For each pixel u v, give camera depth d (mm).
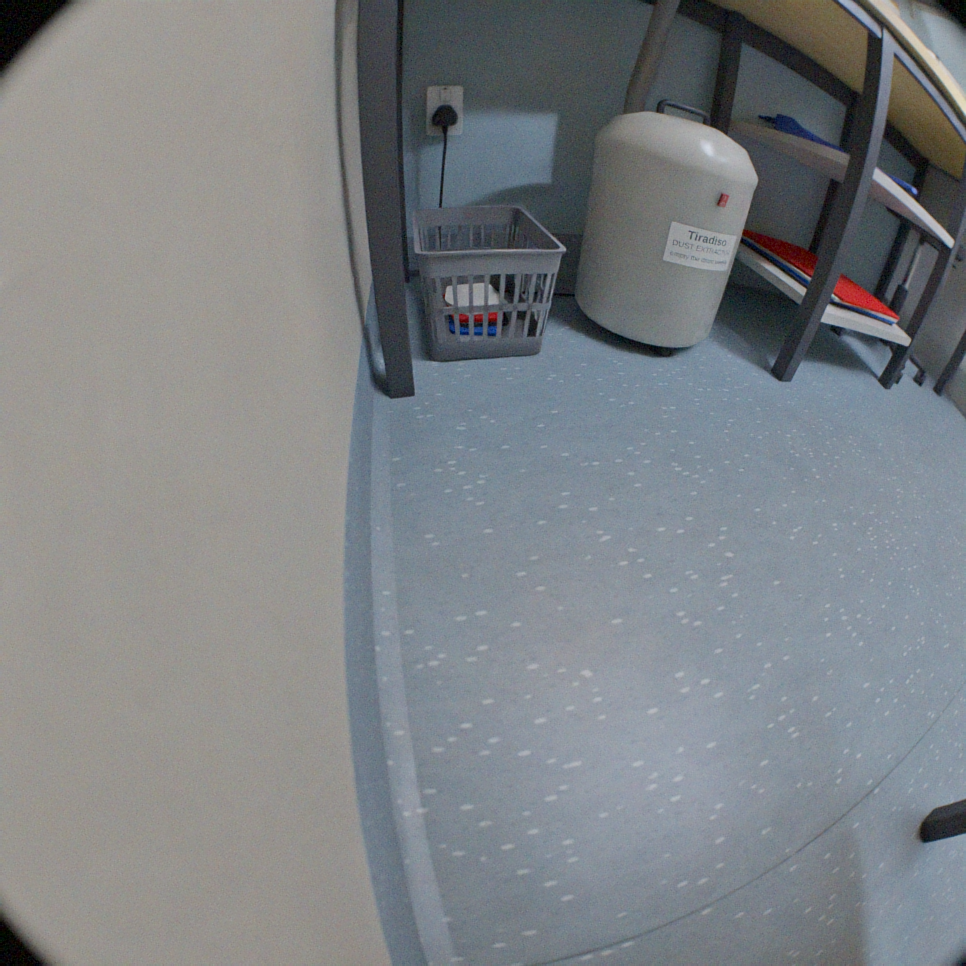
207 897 51
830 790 267
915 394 858
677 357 743
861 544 476
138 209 66
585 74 587
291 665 174
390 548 448
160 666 79
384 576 424
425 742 323
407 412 593
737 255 801
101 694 52
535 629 399
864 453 617
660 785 299
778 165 760
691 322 659
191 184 90
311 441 268
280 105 151
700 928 196
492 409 605
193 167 88
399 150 643
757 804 274
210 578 117
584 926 213
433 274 542
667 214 512
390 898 186
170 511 98
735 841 253
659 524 487
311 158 240
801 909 180
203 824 69
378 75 260
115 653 62
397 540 456
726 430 612
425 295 577
